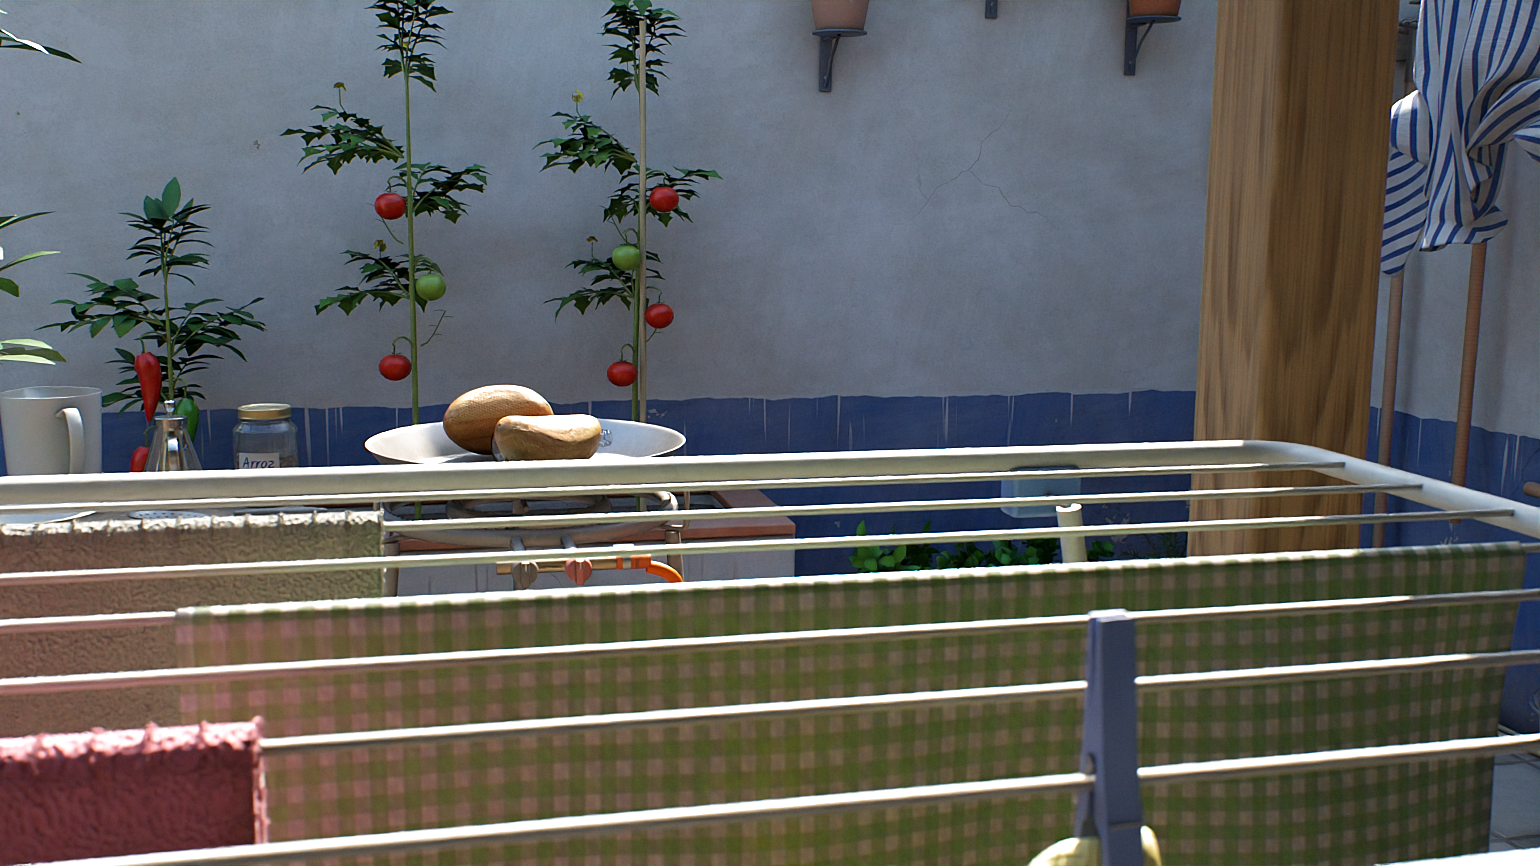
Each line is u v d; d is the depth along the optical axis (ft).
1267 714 1.974
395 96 10.235
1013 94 11.307
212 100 9.959
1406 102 8.872
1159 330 11.903
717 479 2.679
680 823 1.123
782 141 10.933
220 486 2.463
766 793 1.821
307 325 10.326
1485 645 2.073
